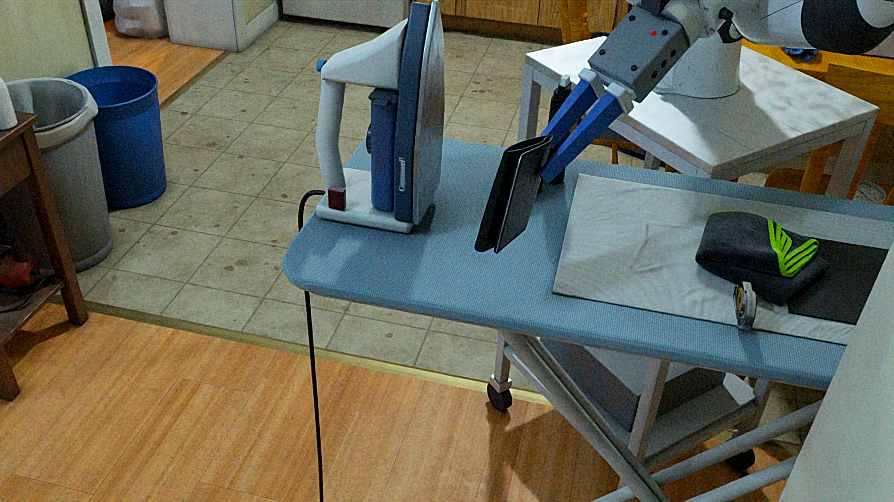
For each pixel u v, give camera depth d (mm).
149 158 2474
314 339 2083
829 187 1382
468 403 1925
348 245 937
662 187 1057
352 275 893
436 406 1914
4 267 1893
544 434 1857
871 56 1795
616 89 787
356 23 3720
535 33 3727
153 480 1717
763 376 809
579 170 1092
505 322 848
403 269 905
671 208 1020
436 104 917
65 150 2050
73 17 2447
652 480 1210
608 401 1607
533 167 779
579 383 1677
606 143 2656
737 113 1254
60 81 2186
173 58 3441
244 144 2875
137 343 2047
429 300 863
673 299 875
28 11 2260
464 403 1925
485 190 1043
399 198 922
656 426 1597
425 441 1828
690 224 992
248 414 1873
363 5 3658
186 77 3297
